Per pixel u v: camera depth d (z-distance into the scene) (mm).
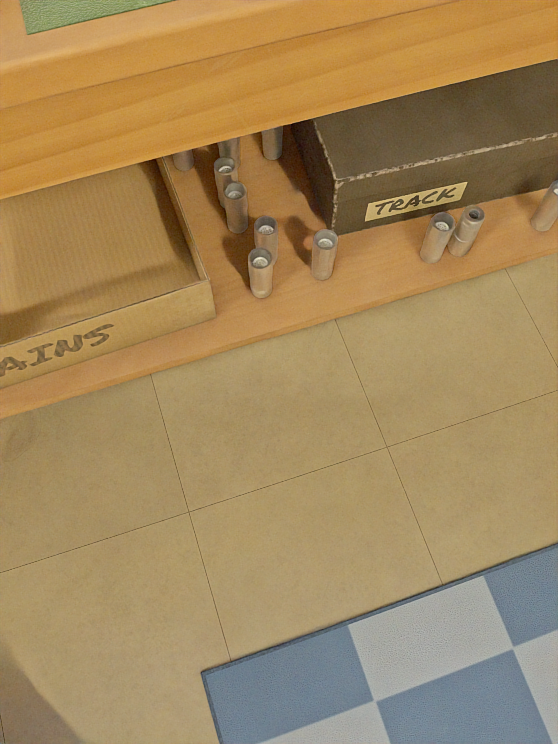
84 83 218
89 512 901
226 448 937
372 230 820
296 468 926
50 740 792
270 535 890
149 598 858
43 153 294
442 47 314
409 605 850
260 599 858
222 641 838
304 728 794
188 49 220
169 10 212
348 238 816
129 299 777
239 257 804
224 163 785
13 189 308
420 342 1003
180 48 218
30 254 801
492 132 731
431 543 886
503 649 829
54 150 295
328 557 879
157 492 913
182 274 790
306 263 801
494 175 783
